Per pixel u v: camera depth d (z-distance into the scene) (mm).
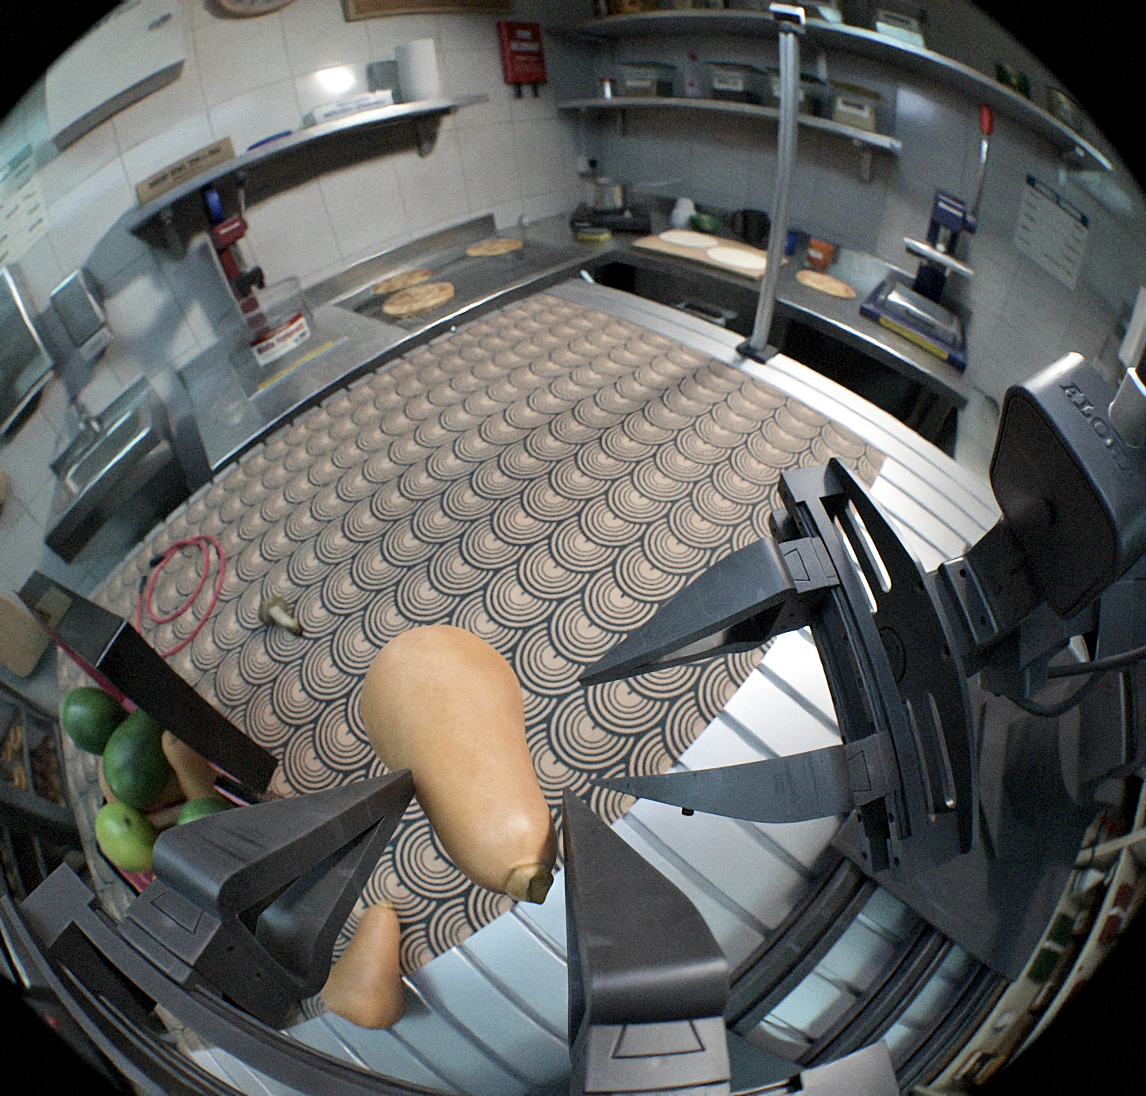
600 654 380
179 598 457
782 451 509
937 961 123
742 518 453
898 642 112
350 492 532
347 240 1004
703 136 1040
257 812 68
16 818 308
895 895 179
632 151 1272
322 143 727
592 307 788
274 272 907
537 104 1029
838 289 895
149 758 218
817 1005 159
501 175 1184
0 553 526
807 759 92
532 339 718
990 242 570
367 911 237
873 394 1314
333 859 82
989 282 666
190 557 499
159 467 698
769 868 252
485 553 455
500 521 479
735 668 358
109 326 591
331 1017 180
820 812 83
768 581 121
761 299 570
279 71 458
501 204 1273
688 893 252
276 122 586
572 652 384
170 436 782
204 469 1075
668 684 357
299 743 345
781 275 954
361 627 415
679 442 530
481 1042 184
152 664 165
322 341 866
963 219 465
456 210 1179
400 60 582
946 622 88
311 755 338
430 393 645
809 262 1044
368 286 1114
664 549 439
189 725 187
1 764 405
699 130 1027
